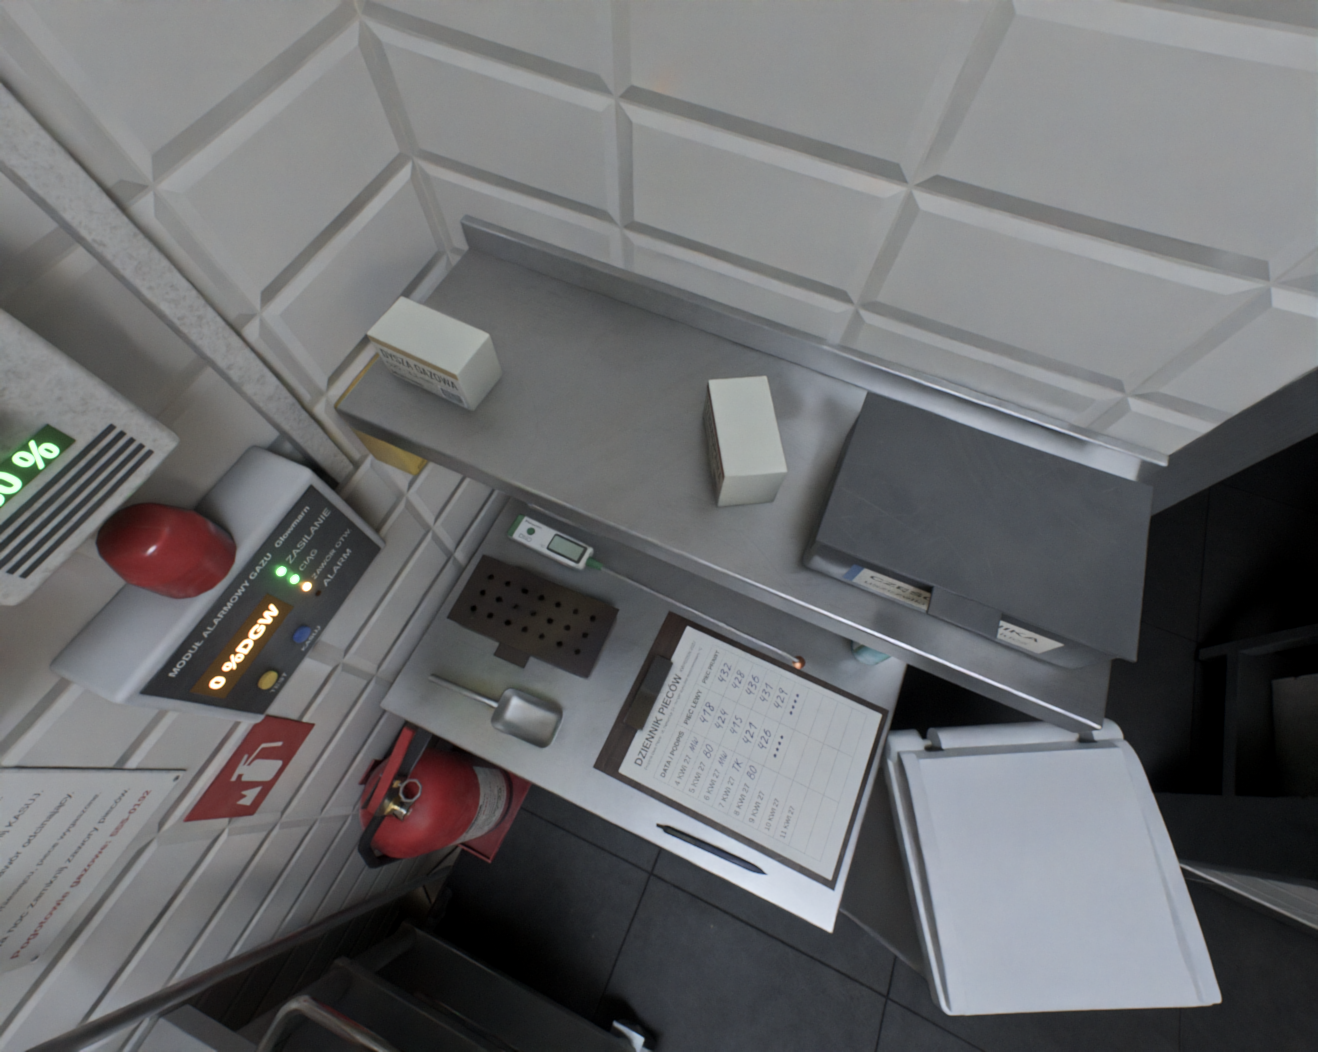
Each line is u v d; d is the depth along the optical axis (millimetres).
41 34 293
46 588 387
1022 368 444
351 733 826
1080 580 385
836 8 310
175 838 589
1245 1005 1406
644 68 374
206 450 448
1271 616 1791
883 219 392
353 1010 965
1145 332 385
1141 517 405
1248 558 1867
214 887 680
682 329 536
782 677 799
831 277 446
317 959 1042
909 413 437
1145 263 351
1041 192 341
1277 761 1479
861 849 1246
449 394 487
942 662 416
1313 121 278
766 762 755
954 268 400
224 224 397
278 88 396
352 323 531
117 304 359
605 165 445
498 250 558
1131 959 931
